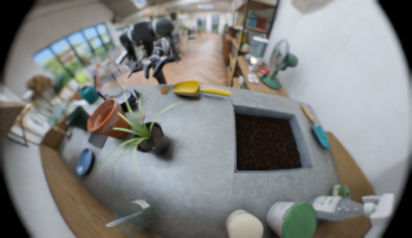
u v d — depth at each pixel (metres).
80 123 0.246
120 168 0.222
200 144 0.276
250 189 0.200
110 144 0.266
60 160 0.162
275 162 0.278
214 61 2.650
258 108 0.355
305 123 0.310
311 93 0.377
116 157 0.241
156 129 0.232
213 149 0.267
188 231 0.144
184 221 0.159
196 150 0.266
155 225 0.145
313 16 0.189
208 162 0.247
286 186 0.190
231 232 0.111
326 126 0.277
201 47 3.751
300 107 0.367
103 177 0.195
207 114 0.338
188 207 0.180
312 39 0.272
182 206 0.181
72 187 0.108
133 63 0.410
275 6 0.434
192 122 0.320
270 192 0.189
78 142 0.255
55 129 0.171
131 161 0.239
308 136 0.274
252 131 0.349
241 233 0.107
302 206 0.100
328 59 0.217
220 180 0.219
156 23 0.343
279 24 0.528
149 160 0.245
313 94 0.362
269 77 0.623
